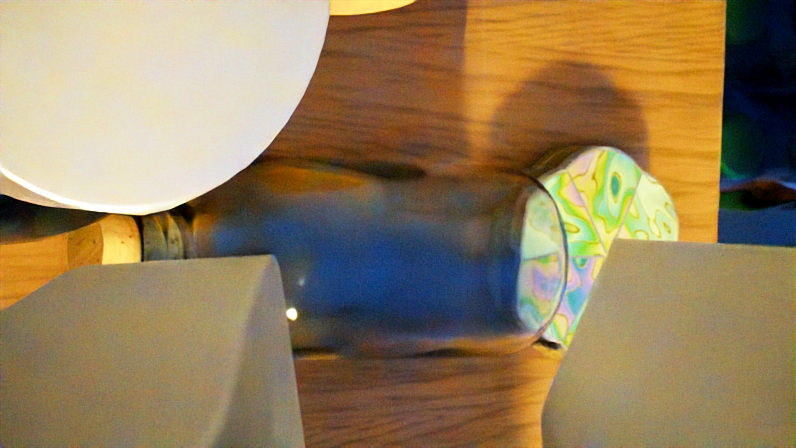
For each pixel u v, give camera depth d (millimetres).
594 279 488
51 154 296
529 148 494
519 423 496
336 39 464
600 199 489
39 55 294
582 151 488
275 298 129
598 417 104
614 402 106
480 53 485
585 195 486
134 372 114
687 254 123
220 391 110
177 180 307
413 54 475
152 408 109
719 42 524
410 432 479
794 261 122
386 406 475
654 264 122
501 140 489
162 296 123
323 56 462
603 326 114
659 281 120
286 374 132
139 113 303
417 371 480
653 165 515
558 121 498
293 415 134
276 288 130
